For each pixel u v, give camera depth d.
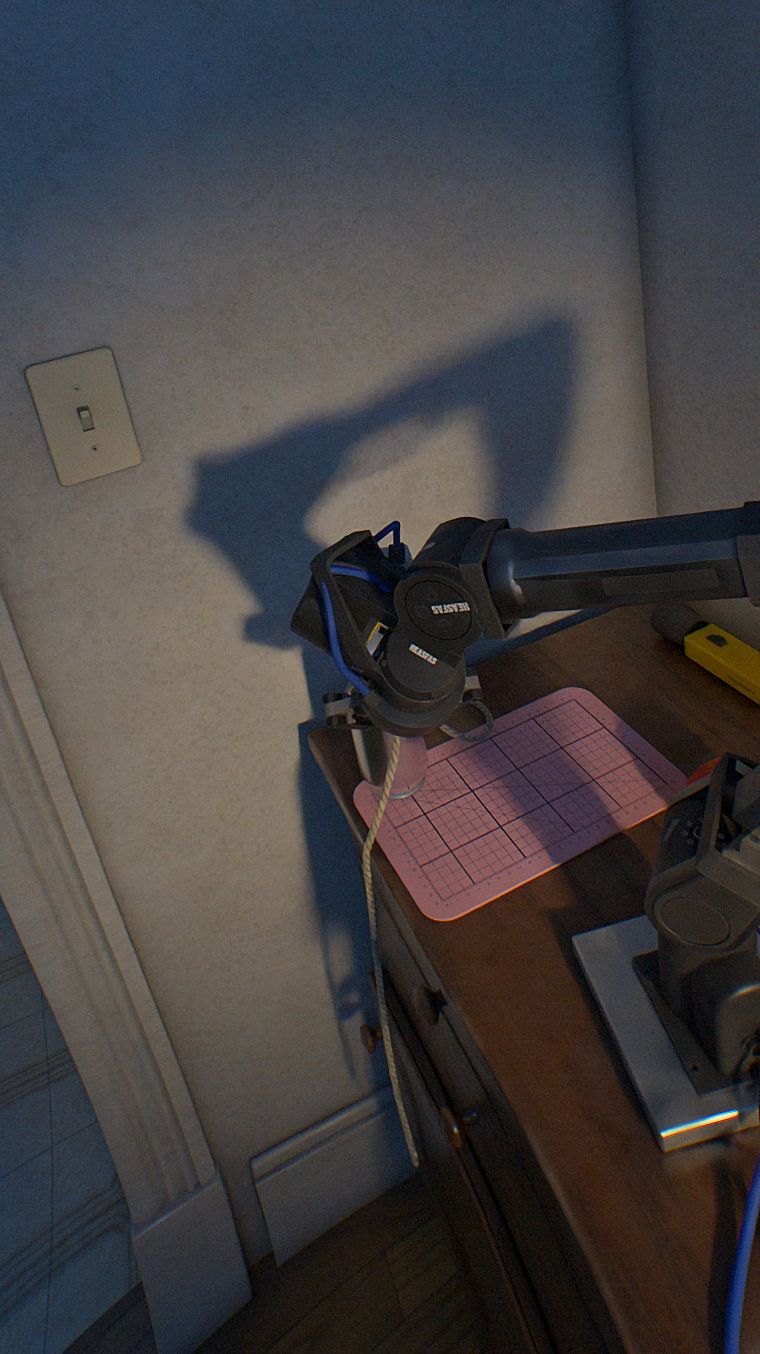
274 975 1.123
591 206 0.983
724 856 0.548
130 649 0.933
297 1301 1.212
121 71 0.782
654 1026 0.638
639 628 1.071
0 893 0.938
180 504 0.909
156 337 0.855
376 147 0.880
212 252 0.851
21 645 0.883
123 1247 1.293
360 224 0.896
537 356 1.012
